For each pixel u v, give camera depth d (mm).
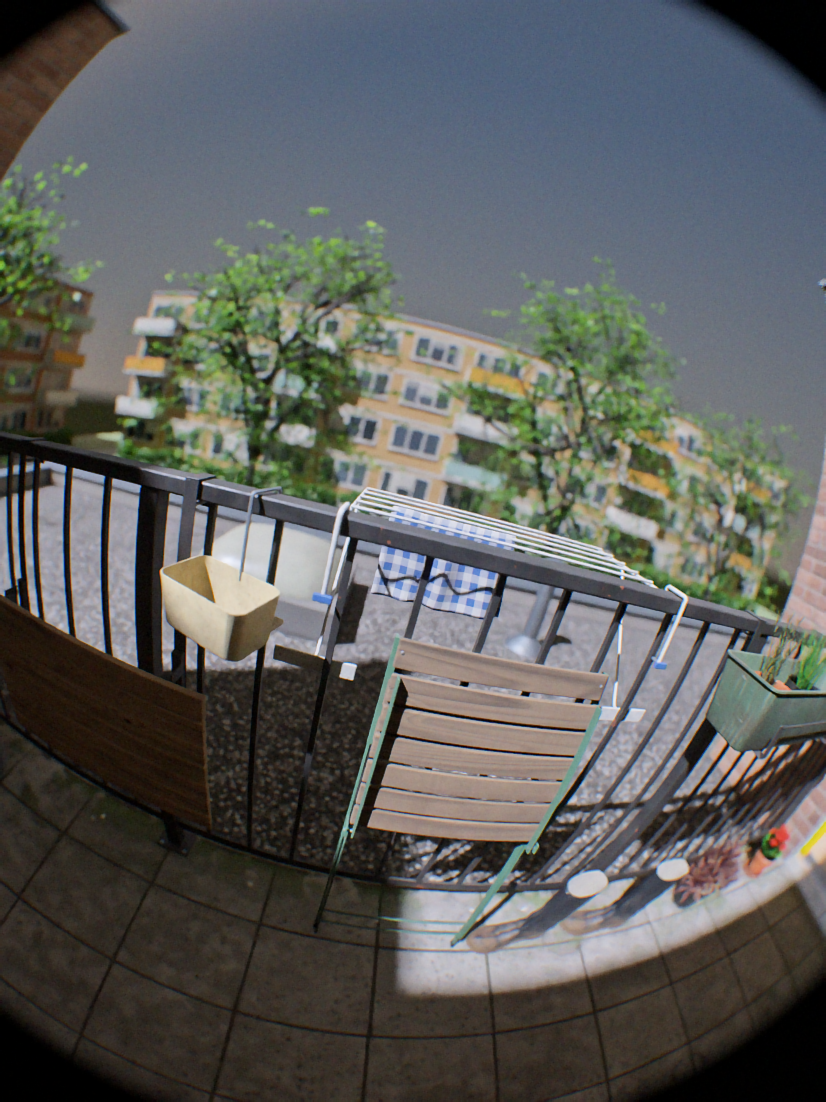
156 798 641
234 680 1701
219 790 1087
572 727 614
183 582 570
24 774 736
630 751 1708
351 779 1319
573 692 624
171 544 3007
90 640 1557
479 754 615
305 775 708
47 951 248
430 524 674
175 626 526
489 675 621
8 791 637
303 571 2320
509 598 3616
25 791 681
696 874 712
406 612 2954
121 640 1662
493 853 1060
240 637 493
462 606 759
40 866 487
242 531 2563
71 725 611
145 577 608
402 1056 298
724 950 411
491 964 613
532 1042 312
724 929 510
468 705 610
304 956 587
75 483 3525
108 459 563
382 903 816
